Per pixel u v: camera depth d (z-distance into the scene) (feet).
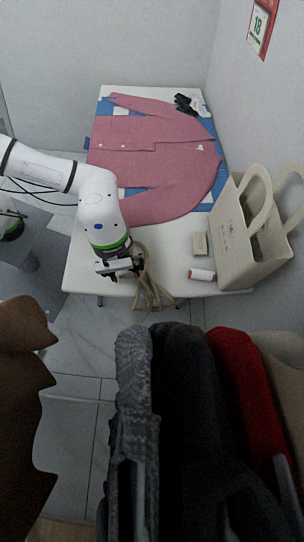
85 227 1.915
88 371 2.288
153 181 3.406
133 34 5.180
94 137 4.190
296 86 2.302
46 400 1.803
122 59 5.444
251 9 3.446
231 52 4.146
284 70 2.550
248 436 0.319
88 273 2.295
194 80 5.513
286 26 2.554
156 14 4.958
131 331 0.921
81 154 6.770
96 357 2.515
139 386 0.523
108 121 4.543
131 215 2.947
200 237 2.559
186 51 5.233
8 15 5.248
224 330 0.887
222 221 2.423
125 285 2.164
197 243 2.494
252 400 0.429
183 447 0.323
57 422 1.498
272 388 0.484
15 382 0.637
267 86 2.891
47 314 3.173
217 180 3.377
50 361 2.416
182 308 3.251
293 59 2.395
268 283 1.911
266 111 2.848
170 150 3.914
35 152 2.434
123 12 5.003
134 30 5.141
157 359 0.930
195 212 2.959
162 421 0.539
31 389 0.780
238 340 0.737
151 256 2.465
